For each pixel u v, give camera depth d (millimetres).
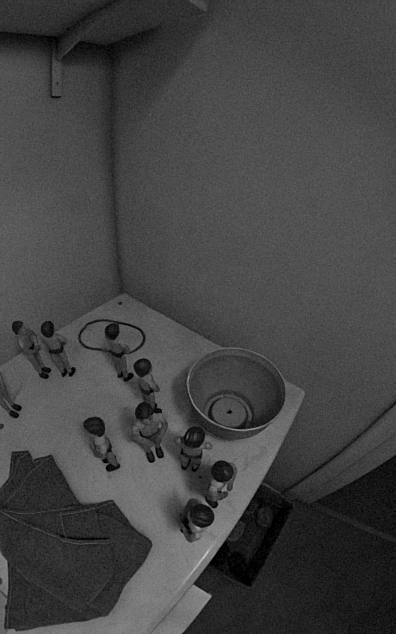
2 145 347
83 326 601
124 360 444
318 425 600
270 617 515
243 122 364
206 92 365
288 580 643
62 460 334
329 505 914
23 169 412
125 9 227
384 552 670
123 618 161
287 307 500
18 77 288
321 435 610
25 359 489
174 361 541
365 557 673
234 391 470
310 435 637
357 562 661
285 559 723
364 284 381
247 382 461
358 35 186
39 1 156
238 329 612
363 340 426
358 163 298
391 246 325
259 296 530
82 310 738
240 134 380
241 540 798
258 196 423
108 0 194
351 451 548
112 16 244
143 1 208
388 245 328
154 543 256
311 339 499
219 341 675
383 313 380
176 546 255
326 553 724
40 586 156
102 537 235
